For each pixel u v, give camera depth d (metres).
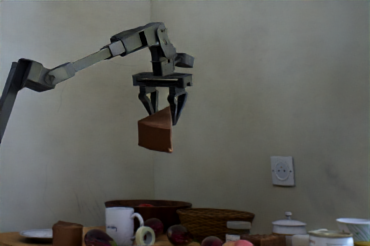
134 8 2.440
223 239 1.652
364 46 1.612
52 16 2.227
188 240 1.610
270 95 1.870
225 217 1.645
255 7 1.975
